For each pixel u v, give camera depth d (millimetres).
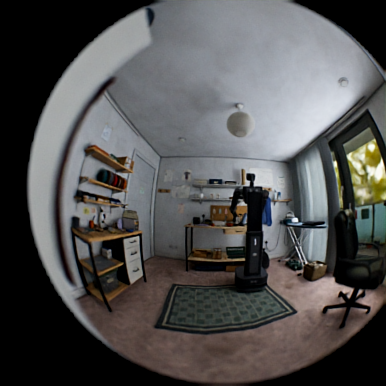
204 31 399
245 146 2412
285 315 661
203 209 2655
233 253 2089
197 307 905
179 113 1477
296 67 670
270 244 2572
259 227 1478
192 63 750
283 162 3014
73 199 557
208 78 959
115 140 1198
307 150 2161
